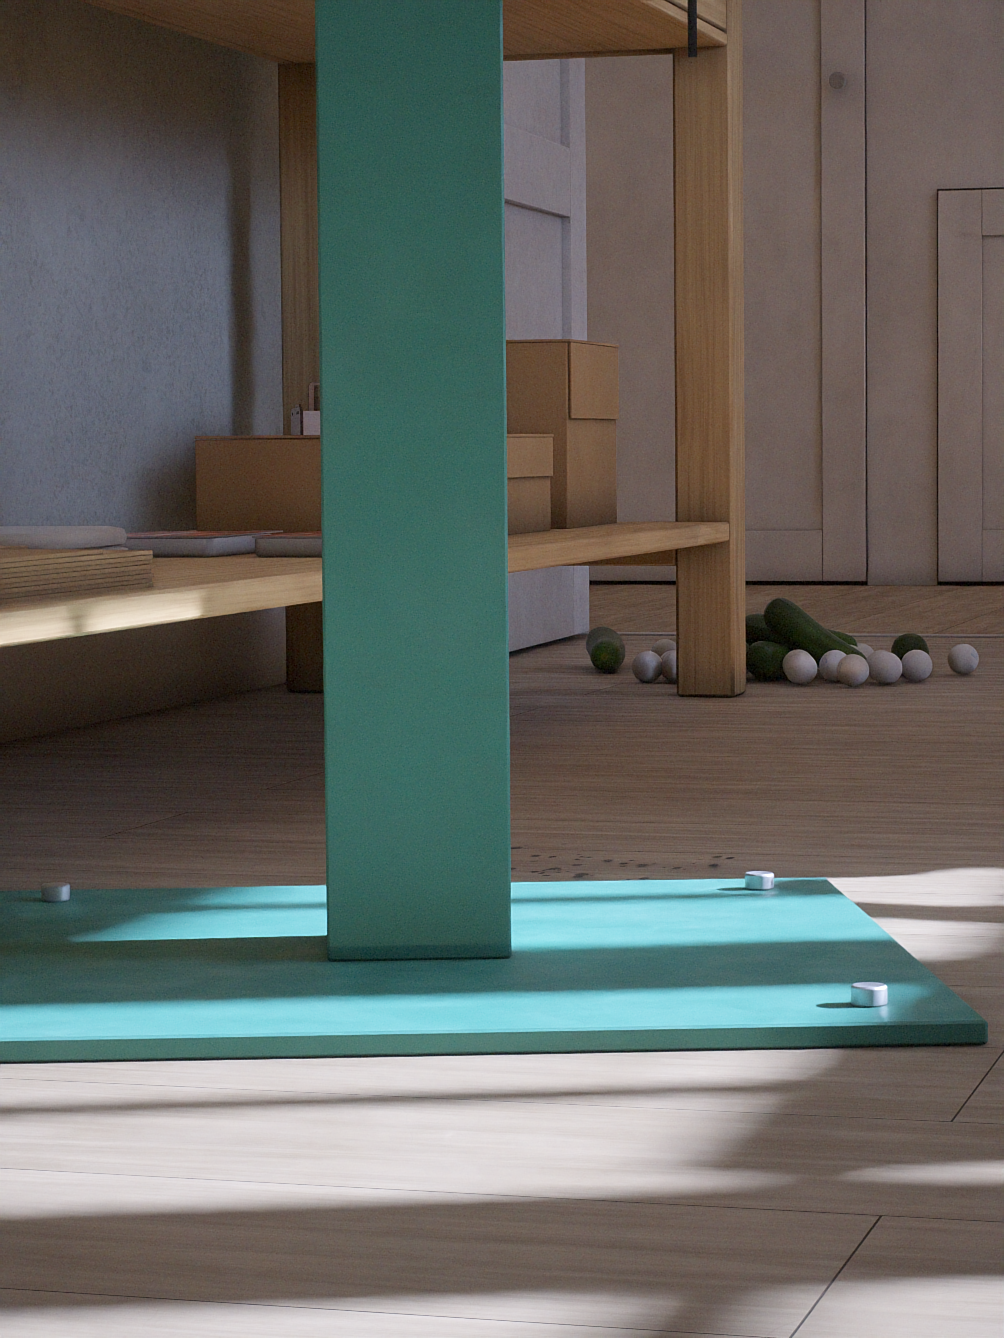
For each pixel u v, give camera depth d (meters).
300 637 3.962
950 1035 1.619
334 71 1.791
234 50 3.993
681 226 3.805
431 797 1.819
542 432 3.561
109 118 3.627
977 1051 1.605
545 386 3.557
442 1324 1.117
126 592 2.120
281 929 1.945
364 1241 1.235
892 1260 1.198
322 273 1.797
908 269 6.683
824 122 6.701
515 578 4.603
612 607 5.939
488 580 1.813
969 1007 1.656
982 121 6.624
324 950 1.863
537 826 2.564
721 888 2.105
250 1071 1.572
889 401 6.710
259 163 4.079
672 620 5.490
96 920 1.990
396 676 1.813
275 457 3.007
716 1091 1.513
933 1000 1.678
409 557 1.810
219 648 3.912
